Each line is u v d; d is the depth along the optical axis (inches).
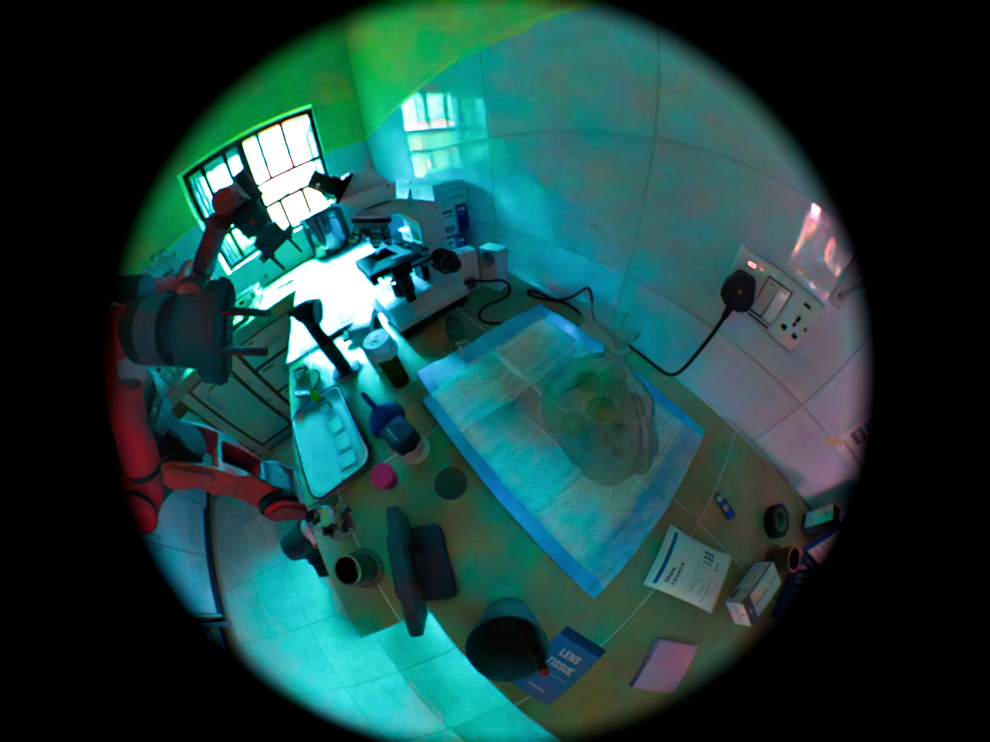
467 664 19.71
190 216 17.82
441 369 17.19
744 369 9.56
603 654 4.99
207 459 32.62
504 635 6.42
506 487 11.40
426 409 15.17
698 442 11.07
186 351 4.56
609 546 8.67
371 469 12.60
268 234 14.21
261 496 16.38
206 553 21.96
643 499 9.84
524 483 11.41
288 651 14.49
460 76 11.58
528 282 24.28
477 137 16.49
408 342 19.65
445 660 20.18
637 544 8.42
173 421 8.07
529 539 9.68
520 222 20.23
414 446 12.19
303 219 34.34
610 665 4.44
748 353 8.98
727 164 4.90
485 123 14.61
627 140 8.30
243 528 32.27
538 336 17.96
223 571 22.10
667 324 13.74
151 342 2.99
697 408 12.89
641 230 11.68
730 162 4.69
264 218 12.80
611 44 3.72
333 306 25.37
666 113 5.40
